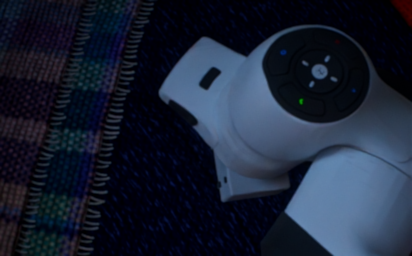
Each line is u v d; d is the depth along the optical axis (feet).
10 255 3.398
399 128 1.841
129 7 3.939
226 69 2.191
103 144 3.655
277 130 1.801
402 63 3.925
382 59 3.933
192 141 3.705
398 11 4.096
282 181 2.378
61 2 3.914
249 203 3.607
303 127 1.744
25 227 3.477
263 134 1.857
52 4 3.911
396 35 3.986
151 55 3.868
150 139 3.696
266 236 1.929
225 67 2.193
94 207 3.553
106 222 3.530
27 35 3.838
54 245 3.446
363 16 4.020
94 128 3.671
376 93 1.784
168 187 3.612
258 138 1.893
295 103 1.723
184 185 3.620
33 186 3.553
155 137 3.702
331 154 1.925
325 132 1.763
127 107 3.752
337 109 1.733
